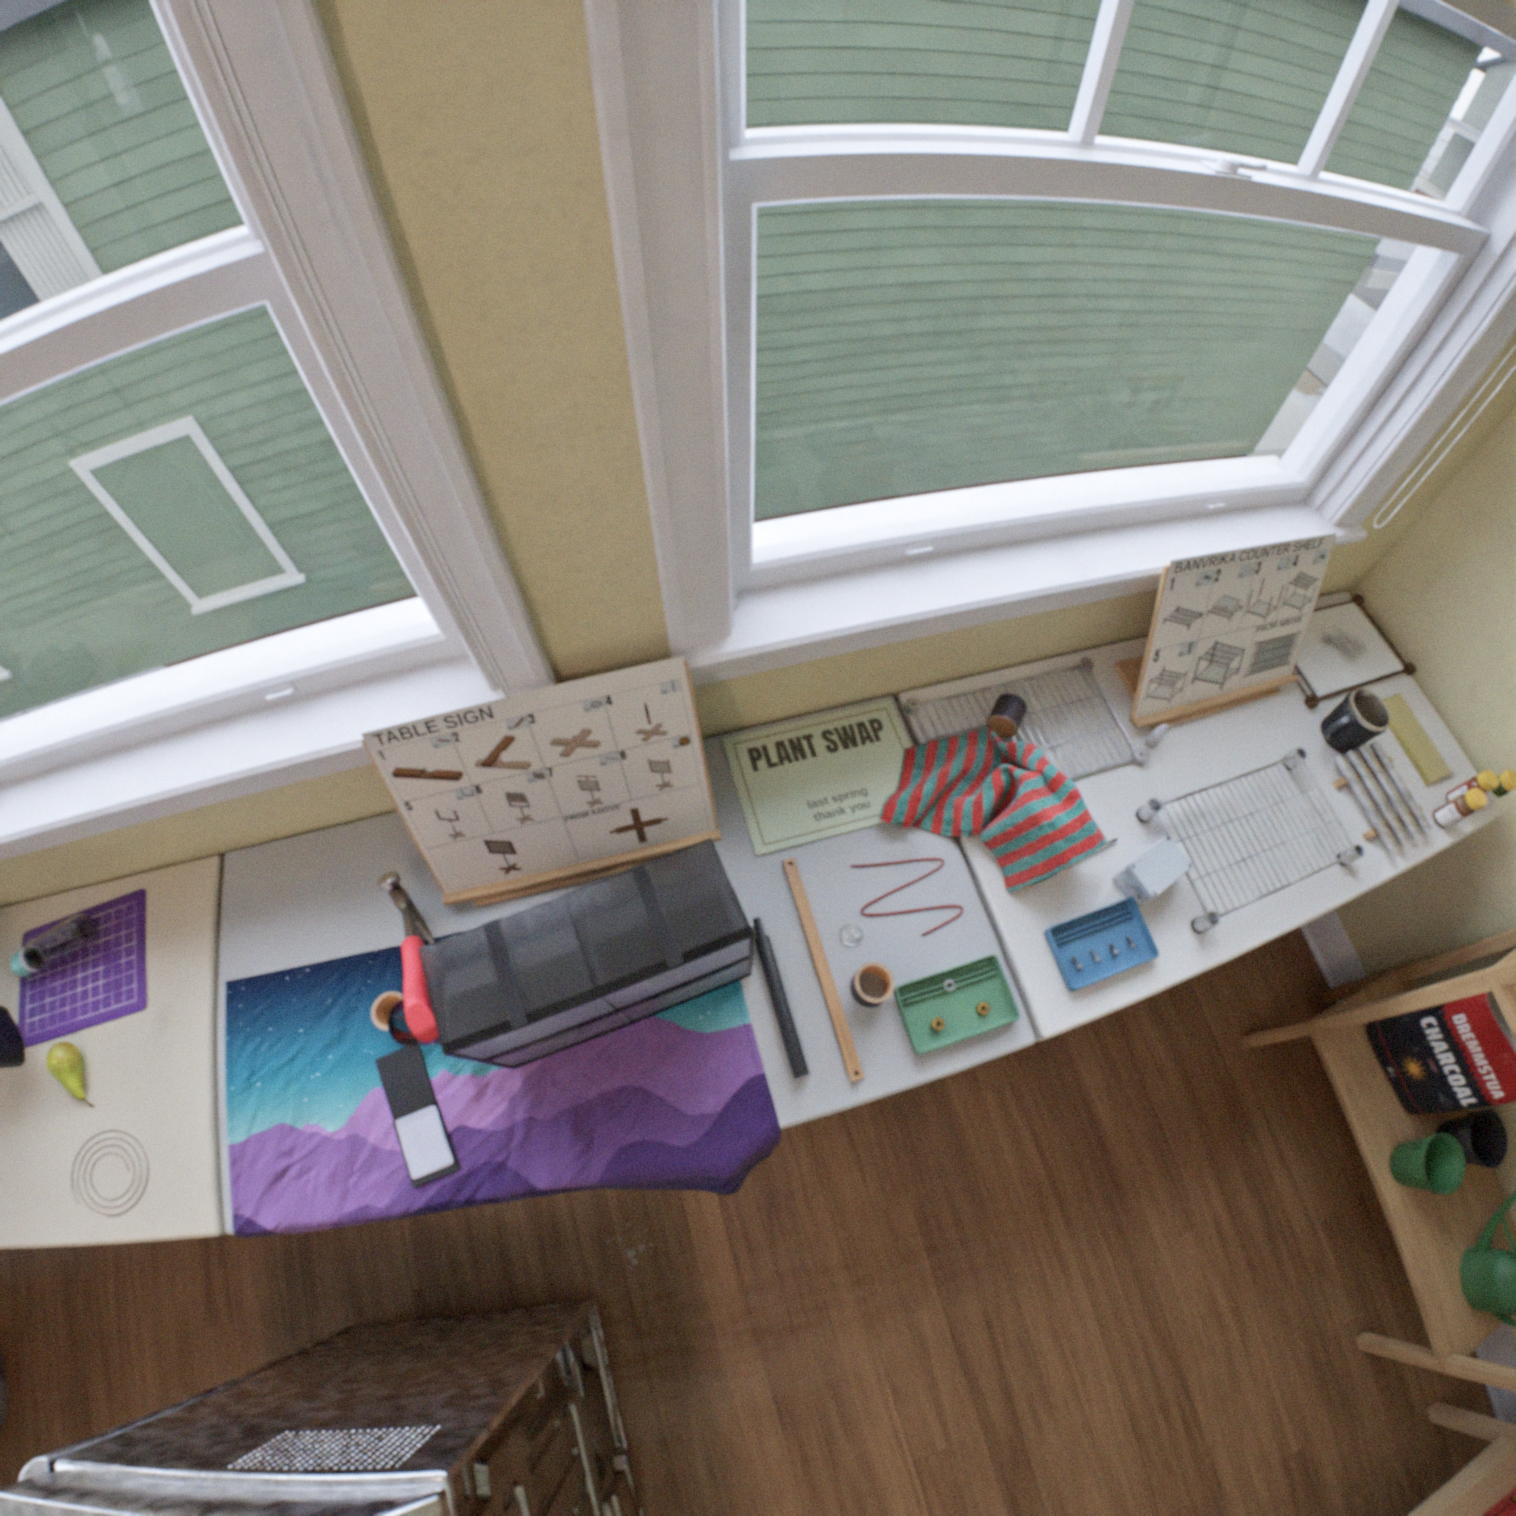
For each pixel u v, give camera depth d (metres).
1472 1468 0.791
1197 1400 1.131
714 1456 1.130
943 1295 1.295
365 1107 0.847
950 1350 1.234
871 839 1.053
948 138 0.521
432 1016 0.693
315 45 0.282
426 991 0.730
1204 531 1.041
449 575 0.693
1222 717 1.163
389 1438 0.620
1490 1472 0.750
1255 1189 1.360
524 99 0.361
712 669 0.968
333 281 0.413
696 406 0.603
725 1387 1.205
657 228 0.451
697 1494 1.088
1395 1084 1.198
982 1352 1.228
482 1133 0.838
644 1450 1.134
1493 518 0.987
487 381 0.535
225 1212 0.762
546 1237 1.358
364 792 1.015
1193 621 1.040
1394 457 0.923
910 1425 1.156
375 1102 0.852
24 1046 0.799
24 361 0.409
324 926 0.976
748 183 0.496
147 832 0.929
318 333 0.441
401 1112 0.844
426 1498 0.498
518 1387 0.782
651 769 0.946
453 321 0.482
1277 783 1.094
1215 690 1.151
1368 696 1.082
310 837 1.048
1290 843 0.997
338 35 0.293
